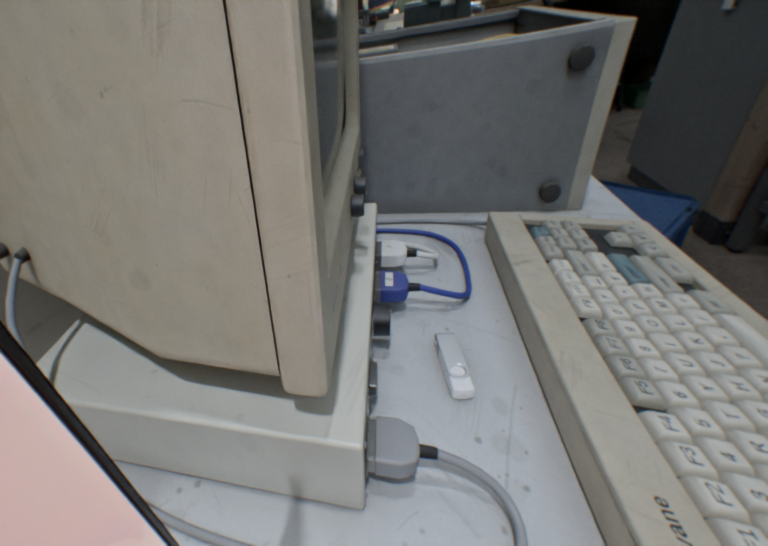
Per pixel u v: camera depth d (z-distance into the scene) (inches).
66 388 11.86
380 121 20.87
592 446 9.39
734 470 8.84
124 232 8.07
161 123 6.61
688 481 8.67
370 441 10.28
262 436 9.68
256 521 10.42
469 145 20.25
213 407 10.44
